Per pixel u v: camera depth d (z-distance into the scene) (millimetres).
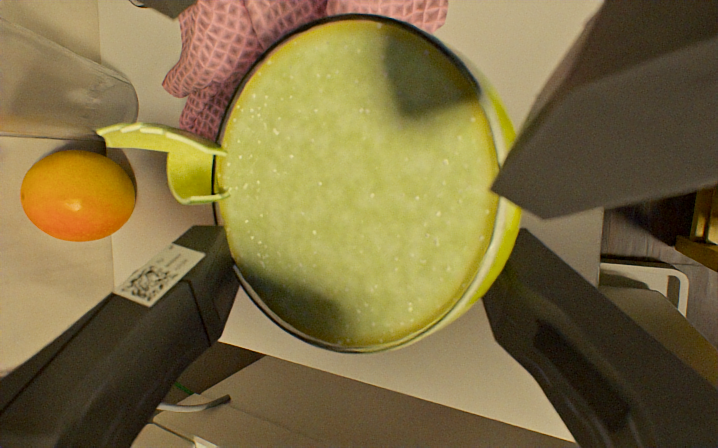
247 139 109
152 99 315
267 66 103
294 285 106
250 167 110
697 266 849
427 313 87
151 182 325
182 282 90
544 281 90
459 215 82
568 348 82
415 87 84
